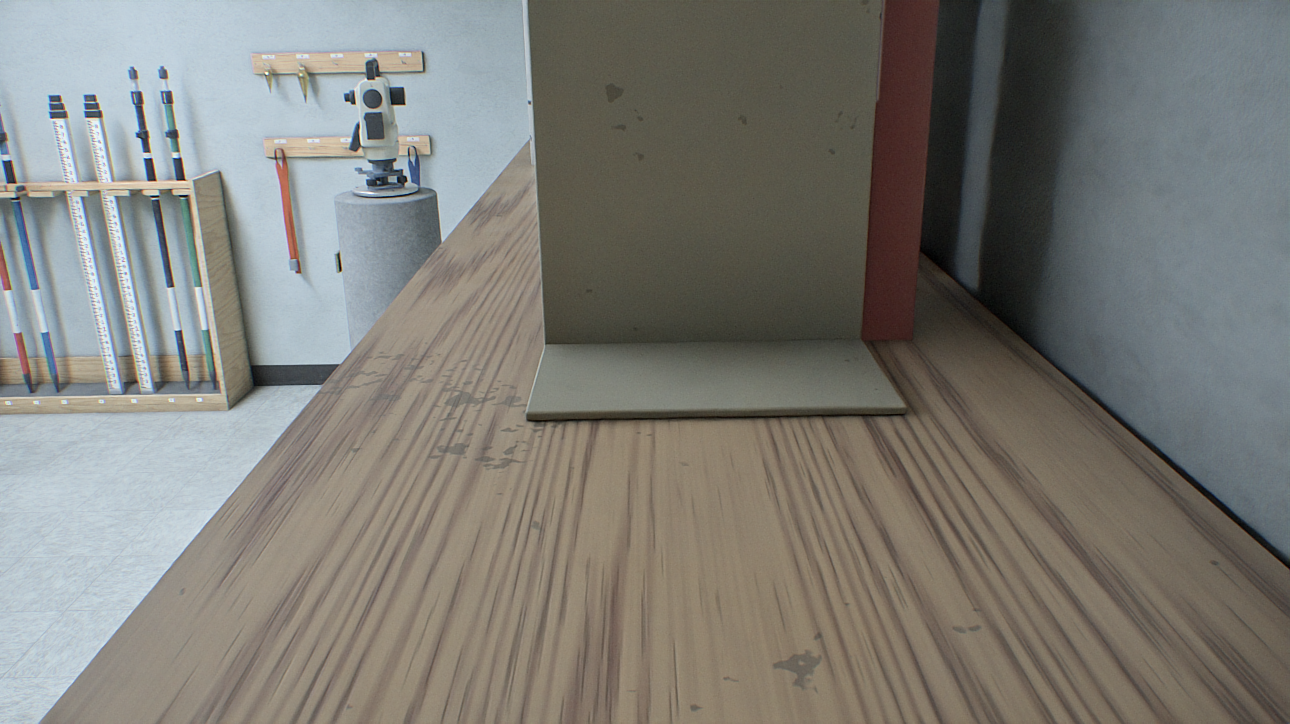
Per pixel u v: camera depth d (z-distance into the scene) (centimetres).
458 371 32.8
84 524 336.9
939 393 30.2
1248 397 22.7
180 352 437.4
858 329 34.3
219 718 16.8
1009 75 37.0
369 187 321.7
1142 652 18.1
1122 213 28.5
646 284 33.7
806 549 21.7
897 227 33.7
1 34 407.6
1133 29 27.7
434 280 44.0
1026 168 35.5
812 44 31.1
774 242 33.2
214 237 419.6
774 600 19.8
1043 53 33.9
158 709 17.1
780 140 32.1
